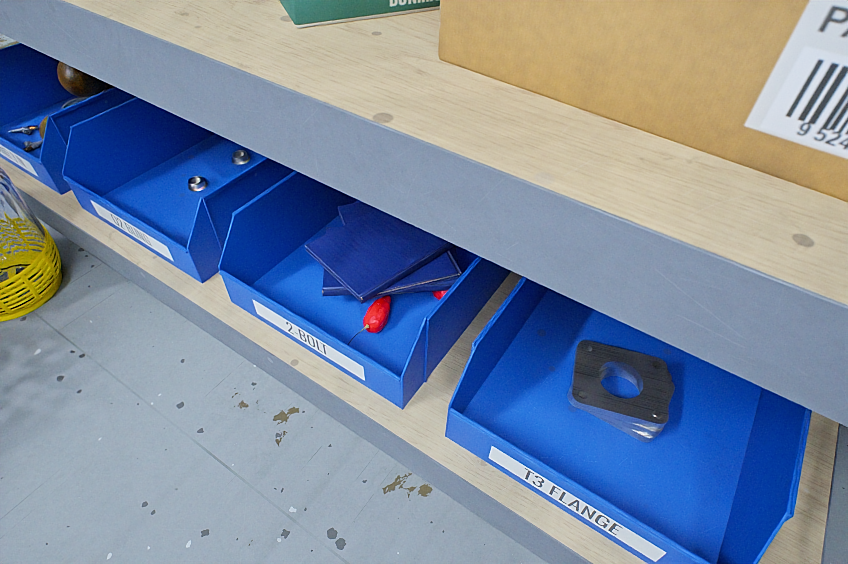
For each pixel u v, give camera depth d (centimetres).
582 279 29.5
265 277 76.6
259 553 62.6
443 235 34.0
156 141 92.8
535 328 71.3
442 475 59.5
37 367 79.6
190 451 71.1
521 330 71.0
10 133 101.1
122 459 70.1
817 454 60.1
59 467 69.1
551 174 28.3
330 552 62.8
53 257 87.0
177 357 81.4
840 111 25.0
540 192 27.5
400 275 69.1
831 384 24.7
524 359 67.7
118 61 44.1
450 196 31.5
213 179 92.5
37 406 75.1
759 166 28.6
